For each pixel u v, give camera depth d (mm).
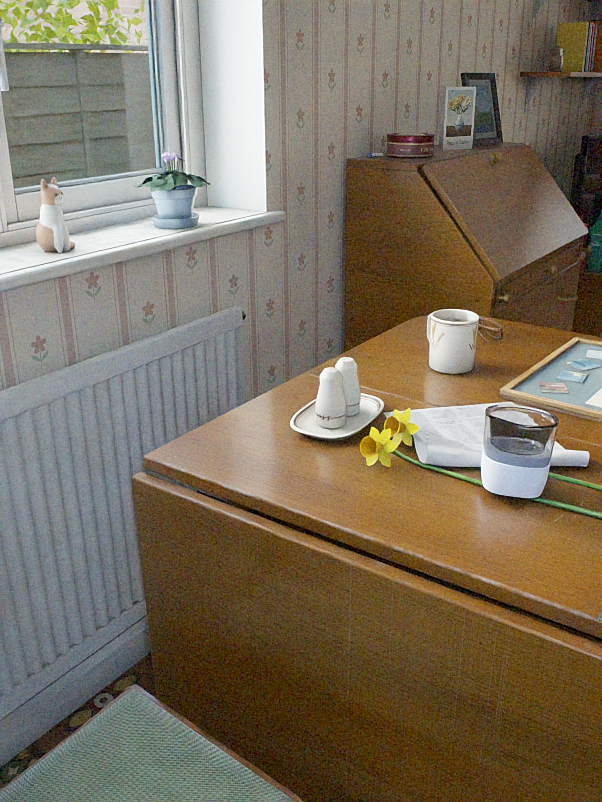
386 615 854
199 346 1609
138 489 1046
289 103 1767
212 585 1019
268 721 1046
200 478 1001
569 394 1225
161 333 1519
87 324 1426
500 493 925
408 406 1203
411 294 1984
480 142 2307
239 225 1673
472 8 2409
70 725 1562
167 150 1768
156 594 1103
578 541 852
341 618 897
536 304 2143
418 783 912
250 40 1662
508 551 836
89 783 888
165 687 1171
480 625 782
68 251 1405
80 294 1397
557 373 1312
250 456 1050
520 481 912
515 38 2731
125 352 1437
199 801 866
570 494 948
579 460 1002
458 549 841
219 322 1640
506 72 2729
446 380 1304
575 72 2771
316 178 1920
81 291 1398
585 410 1151
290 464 1028
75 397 1364
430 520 896
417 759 900
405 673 866
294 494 955
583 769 764
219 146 1804
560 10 3037
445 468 1014
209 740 985
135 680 1682
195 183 1576
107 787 883
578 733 754
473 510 916
